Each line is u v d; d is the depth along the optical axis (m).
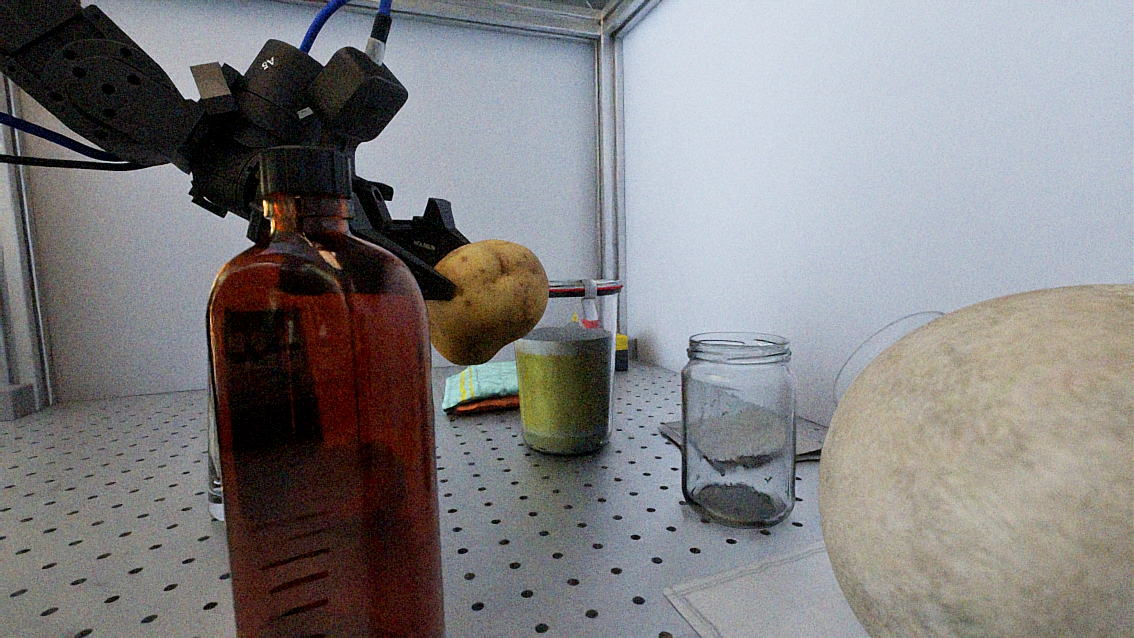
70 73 0.270
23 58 0.272
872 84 0.420
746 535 0.299
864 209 0.433
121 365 0.670
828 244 0.470
